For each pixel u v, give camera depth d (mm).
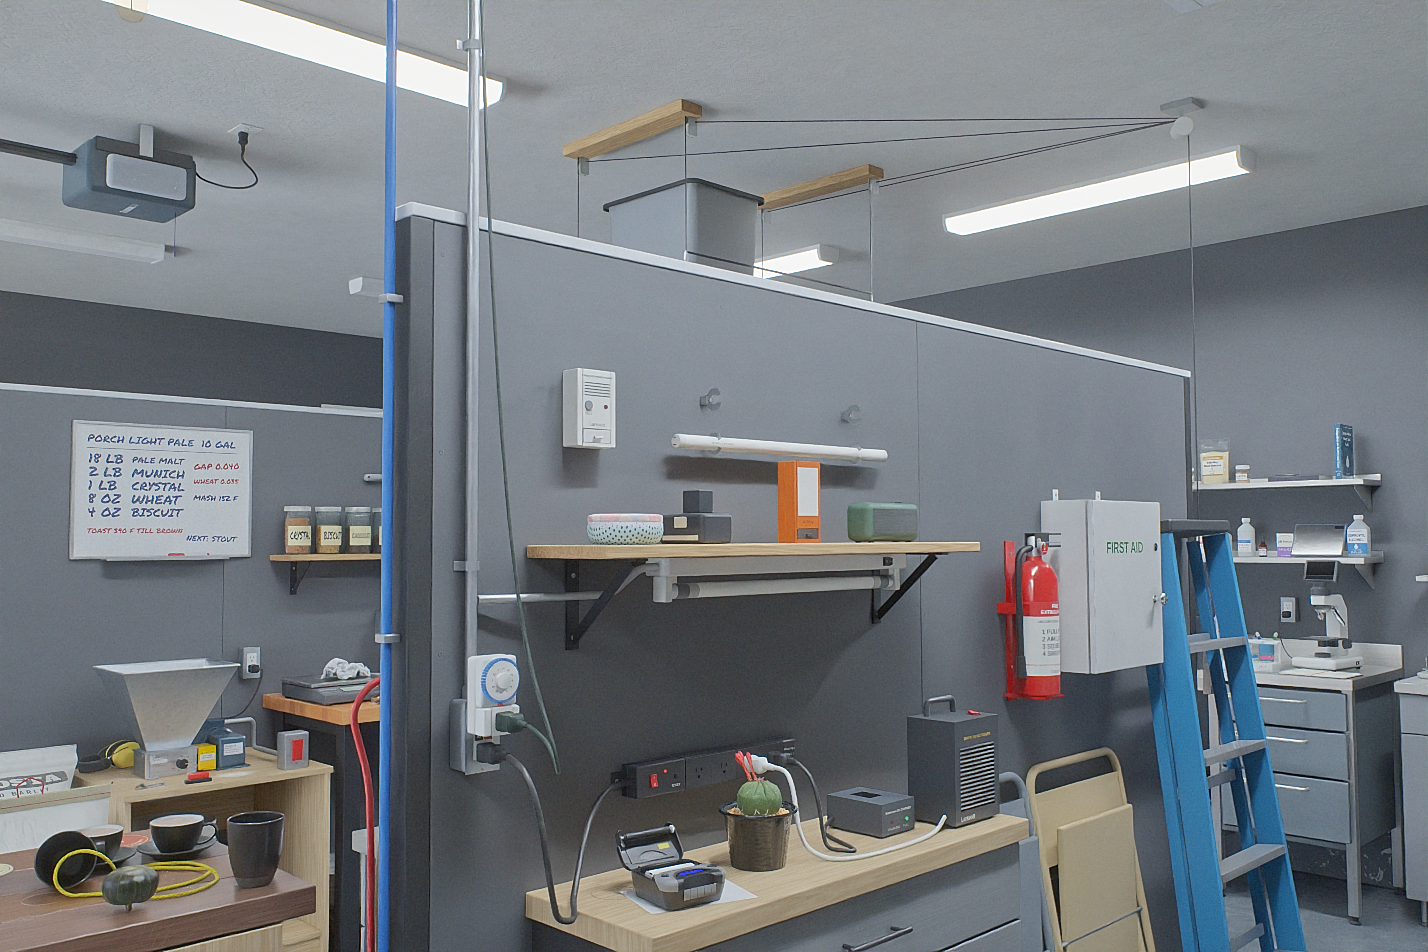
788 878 1923
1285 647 5191
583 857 1846
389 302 1757
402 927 1711
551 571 1915
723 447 2144
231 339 7235
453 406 1800
